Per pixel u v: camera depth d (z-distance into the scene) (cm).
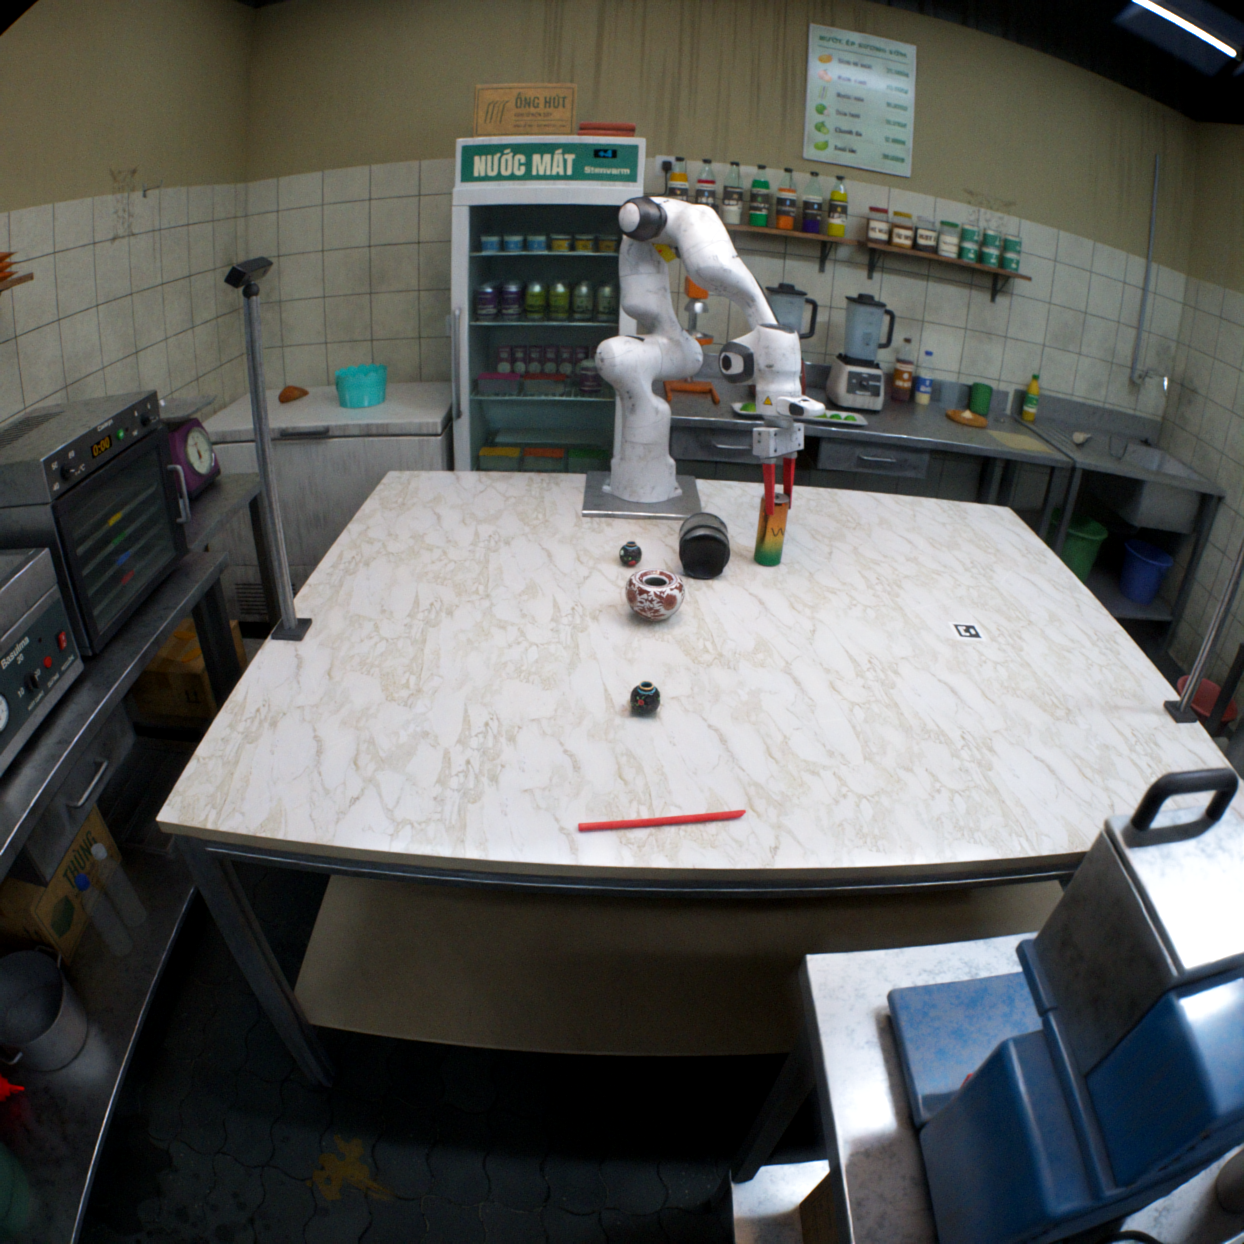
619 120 241.6
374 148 243.7
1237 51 130.0
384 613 137.0
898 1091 60.0
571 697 118.4
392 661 124.2
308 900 179.5
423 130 241.0
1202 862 38.7
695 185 255.9
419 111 236.4
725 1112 137.6
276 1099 130.4
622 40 222.6
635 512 176.0
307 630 130.5
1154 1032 33.1
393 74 226.5
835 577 156.5
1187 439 279.0
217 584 165.9
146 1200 100.6
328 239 263.0
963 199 252.3
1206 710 230.1
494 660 125.9
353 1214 110.6
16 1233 68.1
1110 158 232.0
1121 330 275.8
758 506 186.7
